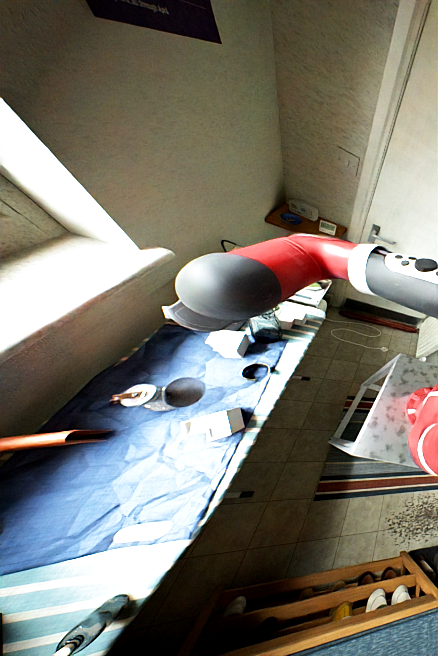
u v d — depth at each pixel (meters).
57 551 0.357
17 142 0.315
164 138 0.457
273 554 0.964
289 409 1.296
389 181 0.931
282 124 0.771
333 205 1.040
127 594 0.365
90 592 0.352
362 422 1.438
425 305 0.273
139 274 0.484
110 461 0.430
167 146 0.468
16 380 0.395
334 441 1.117
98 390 0.474
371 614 0.755
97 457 0.426
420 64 0.634
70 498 0.389
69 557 0.359
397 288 0.274
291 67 0.648
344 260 0.295
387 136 0.784
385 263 0.277
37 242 0.425
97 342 0.499
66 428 0.428
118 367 0.509
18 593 0.328
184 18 0.401
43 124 0.309
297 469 1.161
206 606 0.755
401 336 2.017
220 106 0.541
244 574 0.900
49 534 0.362
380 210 1.054
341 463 1.261
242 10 0.497
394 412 0.770
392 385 0.826
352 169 0.887
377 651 0.670
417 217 1.080
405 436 0.741
